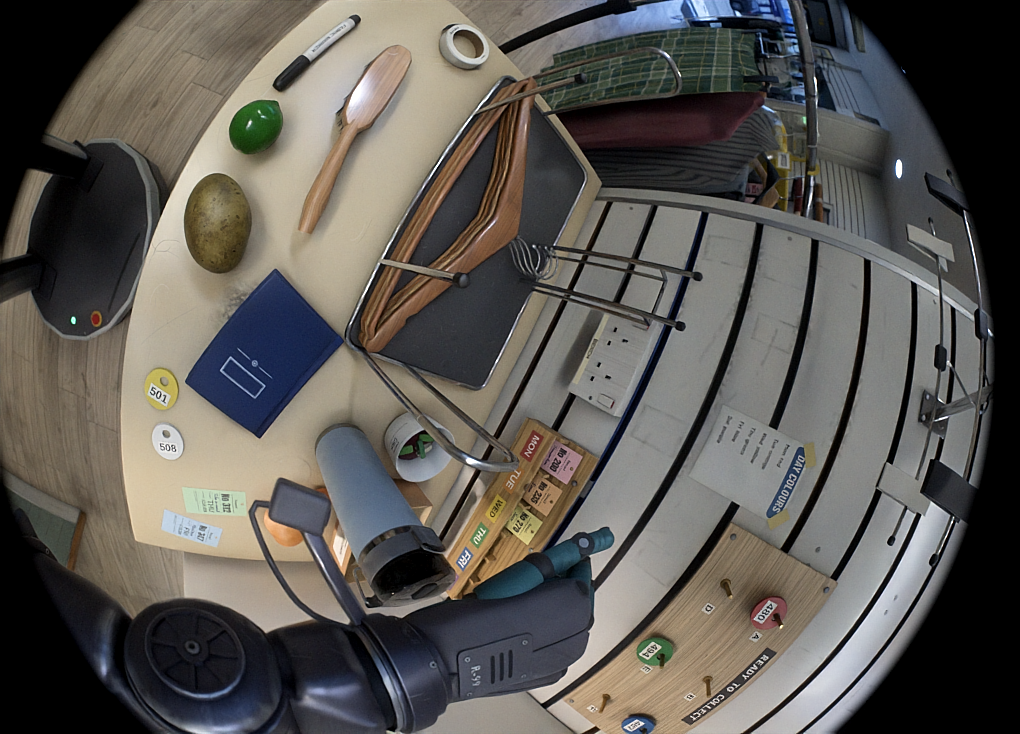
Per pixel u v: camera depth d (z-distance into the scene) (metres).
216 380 0.240
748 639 0.174
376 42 0.211
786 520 0.218
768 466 0.258
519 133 0.327
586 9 0.312
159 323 0.191
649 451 0.375
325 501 0.106
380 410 0.421
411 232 0.319
